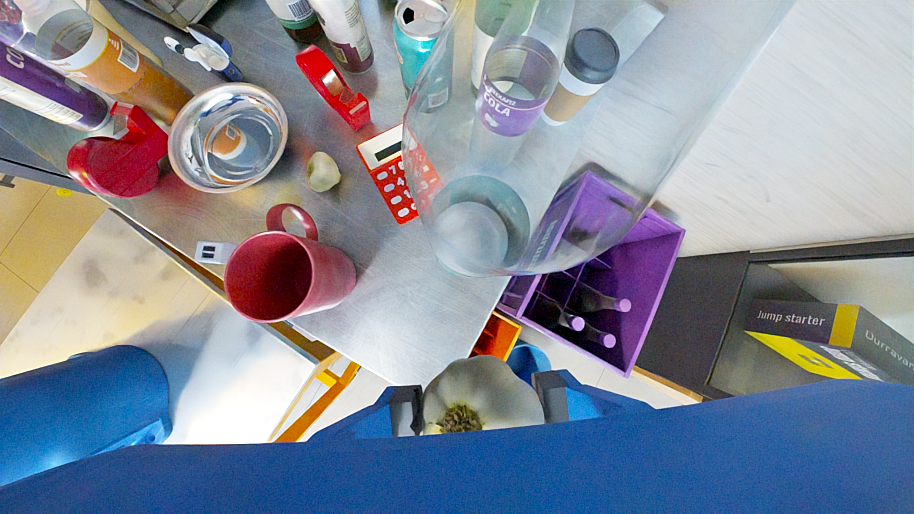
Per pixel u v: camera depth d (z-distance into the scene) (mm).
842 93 265
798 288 573
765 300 531
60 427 206
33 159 452
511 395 75
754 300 552
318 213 300
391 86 331
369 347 285
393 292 296
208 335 314
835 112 283
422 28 220
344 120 319
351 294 291
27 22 208
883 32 210
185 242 281
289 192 300
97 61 204
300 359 321
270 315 207
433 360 290
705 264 671
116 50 213
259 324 324
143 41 309
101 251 314
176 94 274
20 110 282
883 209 340
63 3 214
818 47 246
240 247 196
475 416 75
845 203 366
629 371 507
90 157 221
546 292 840
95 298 306
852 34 224
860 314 386
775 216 461
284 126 275
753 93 318
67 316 299
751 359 537
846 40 230
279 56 323
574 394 77
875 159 297
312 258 200
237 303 193
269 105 293
